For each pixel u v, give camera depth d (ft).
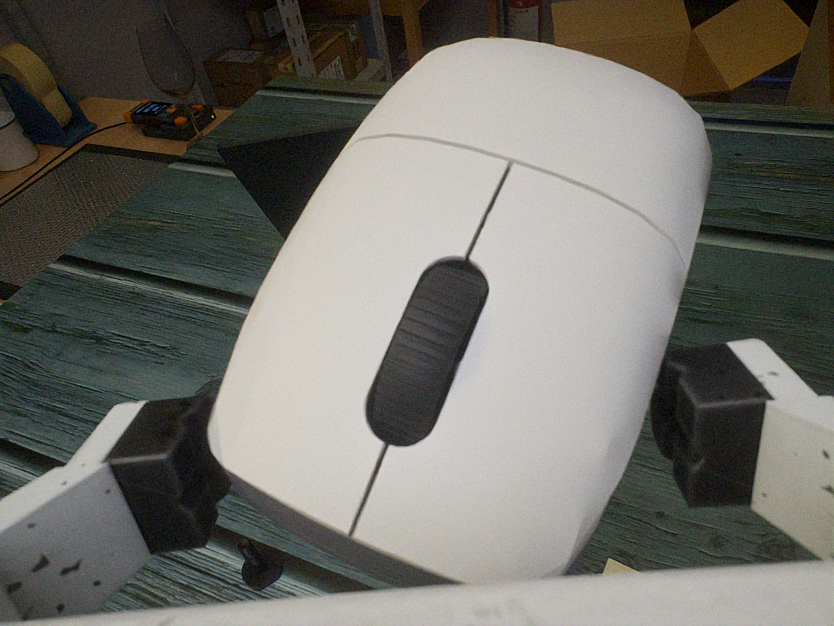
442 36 9.933
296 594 1.480
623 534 1.479
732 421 0.257
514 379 0.252
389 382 0.250
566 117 0.312
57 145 4.227
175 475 0.276
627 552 1.448
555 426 0.249
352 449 0.251
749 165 2.446
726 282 2.017
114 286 2.432
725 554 1.418
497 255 0.270
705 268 2.075
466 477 0.244
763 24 6.016
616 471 0.262
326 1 6.824
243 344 0.285
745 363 0.276
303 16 7.136
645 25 6.909
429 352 0.245
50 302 2.412
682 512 1.498
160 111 4.143
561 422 0.250
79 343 2.221
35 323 2.333
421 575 0.260
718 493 0.275
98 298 2.391
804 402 0.246
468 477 0.244
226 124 3.316
